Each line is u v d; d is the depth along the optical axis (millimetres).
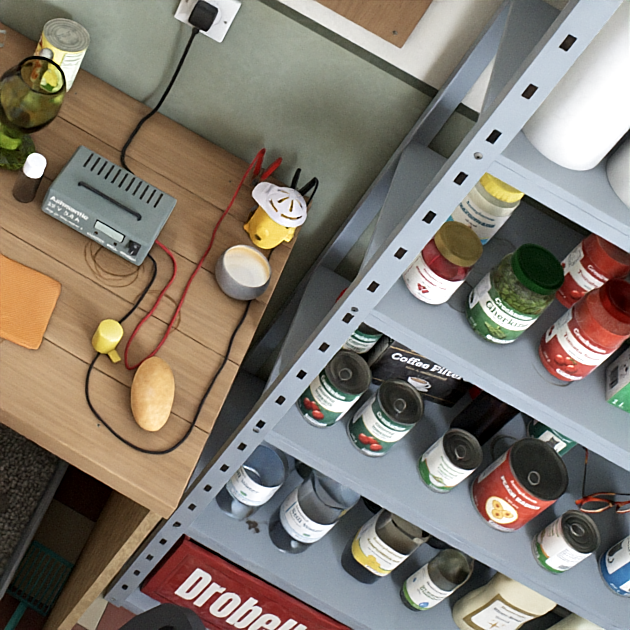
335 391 1652
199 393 1546
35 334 1514
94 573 1728
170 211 1685
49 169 1735
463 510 1696
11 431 2309
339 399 1659
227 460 1761
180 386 1544
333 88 1746
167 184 1796
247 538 1935
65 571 2162
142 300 1623
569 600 1654
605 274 1516
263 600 2028
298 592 1909
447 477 1672
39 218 1663
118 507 1972
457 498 1708
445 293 1476
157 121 1887
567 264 1566
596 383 1505
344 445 1708
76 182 1659
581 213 1262
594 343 1417
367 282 1438
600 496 1800
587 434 1448
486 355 1475
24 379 1470
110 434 1457
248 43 1759
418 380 1788
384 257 1403
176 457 1465
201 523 1926
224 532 1929
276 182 1882
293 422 1707
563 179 1267
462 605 1934
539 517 1732
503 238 1645
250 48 1763
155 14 1795
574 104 1238
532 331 1533
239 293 1656
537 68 1178
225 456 1757
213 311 1652
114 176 1692
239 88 1814
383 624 1903
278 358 1782
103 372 1520
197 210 1780
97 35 1864
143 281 1647
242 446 1726
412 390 1690
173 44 1815
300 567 1929
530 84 1191
